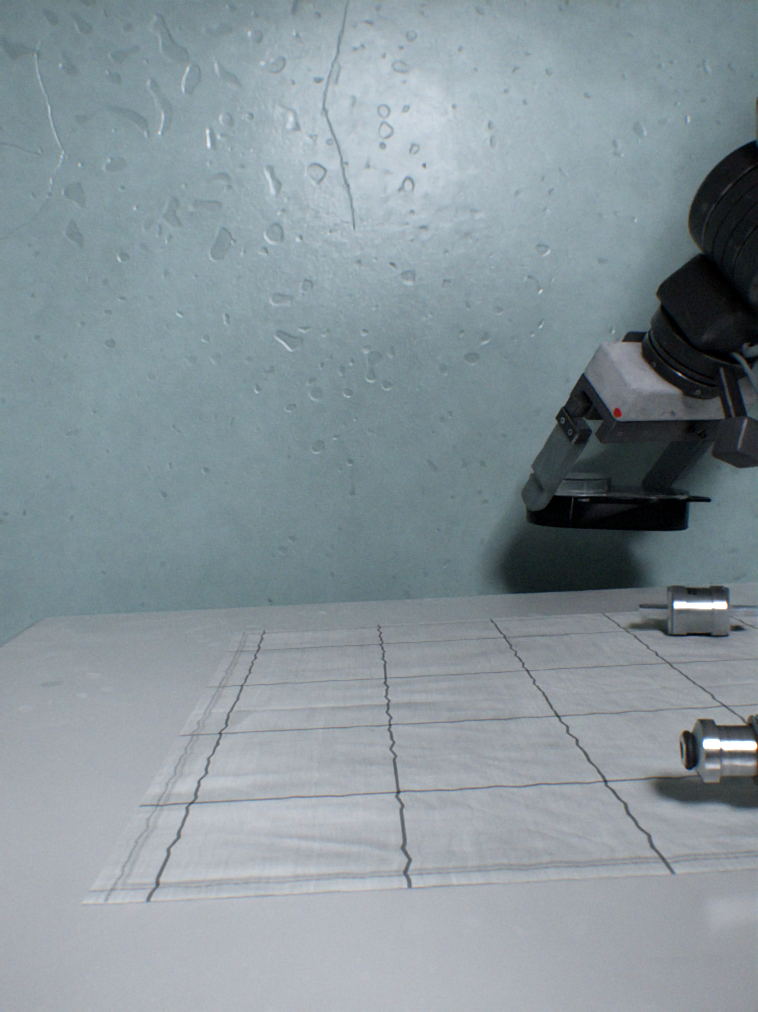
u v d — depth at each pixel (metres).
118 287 0.776
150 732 0.413
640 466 0.806
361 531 0.802
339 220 0.779
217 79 0.765
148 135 0.767
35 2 0.754
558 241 0.787
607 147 0.782
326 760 0.368
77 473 0.788
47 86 0.760
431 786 0.337
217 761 0.372
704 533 0.813
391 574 0.806
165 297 0.778
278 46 0.765
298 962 0.232
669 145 0.784
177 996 0.220
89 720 0.434
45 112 0.762
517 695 0.441
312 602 0.805
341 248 0.781
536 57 0.773
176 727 0.419
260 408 0.789
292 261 0.780
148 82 0.763
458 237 0.784
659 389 0.573
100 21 0.758
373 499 0.800
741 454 0.526
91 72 0.761
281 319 0.784
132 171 0.769
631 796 0.321
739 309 0.534
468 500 0.803
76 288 0.775
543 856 0.281
